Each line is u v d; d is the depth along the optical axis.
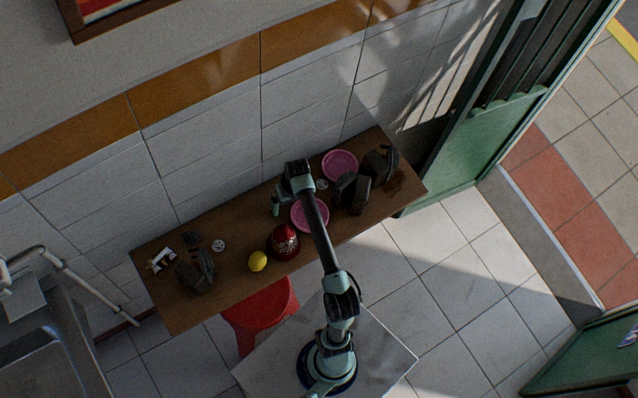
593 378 1.665
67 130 0.996
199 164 1.424
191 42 1.006
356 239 2.547
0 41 0.732
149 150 1.230
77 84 0.919
